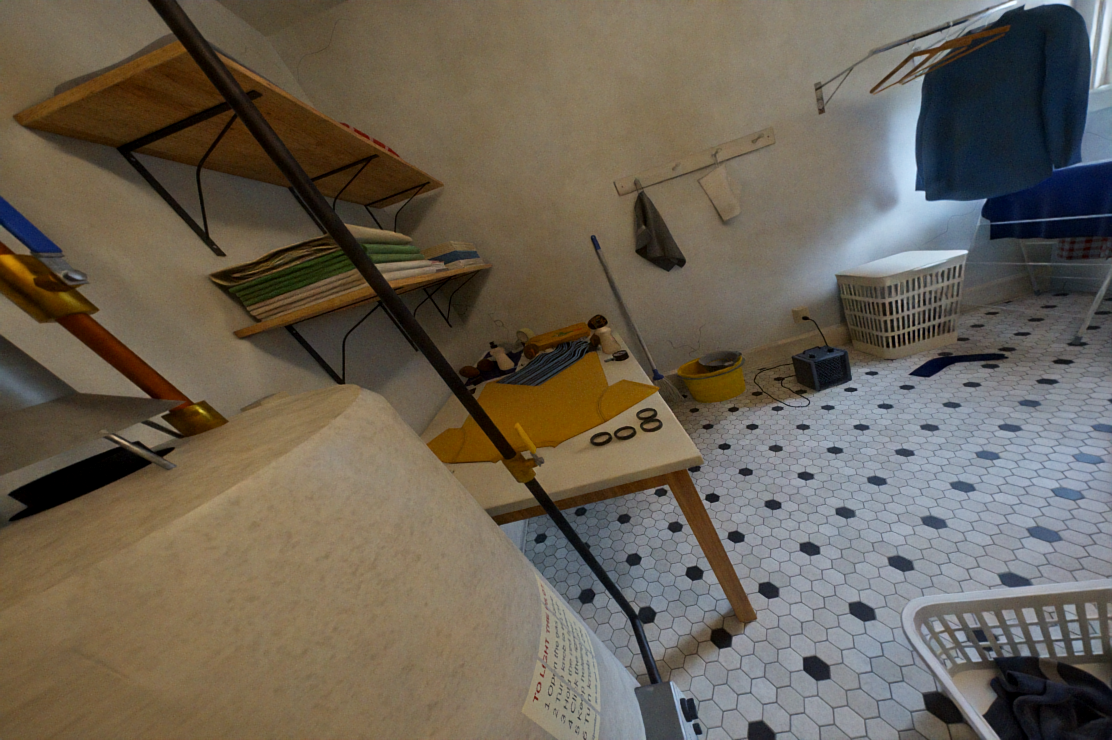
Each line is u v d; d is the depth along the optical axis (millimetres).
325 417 322
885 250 2048
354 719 248
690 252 2023
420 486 354
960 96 1491
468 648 328
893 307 1814
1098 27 1567
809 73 1668
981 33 1258
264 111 778
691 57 1629
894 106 1735
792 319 2225
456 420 1245
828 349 1855
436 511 358
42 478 306
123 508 235
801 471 1434
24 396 270
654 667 691
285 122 842
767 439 1677
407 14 1537
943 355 1866
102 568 182
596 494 777
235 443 309
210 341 737
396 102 1675
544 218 1921
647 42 1601
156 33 989
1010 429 1316
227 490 225
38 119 609
